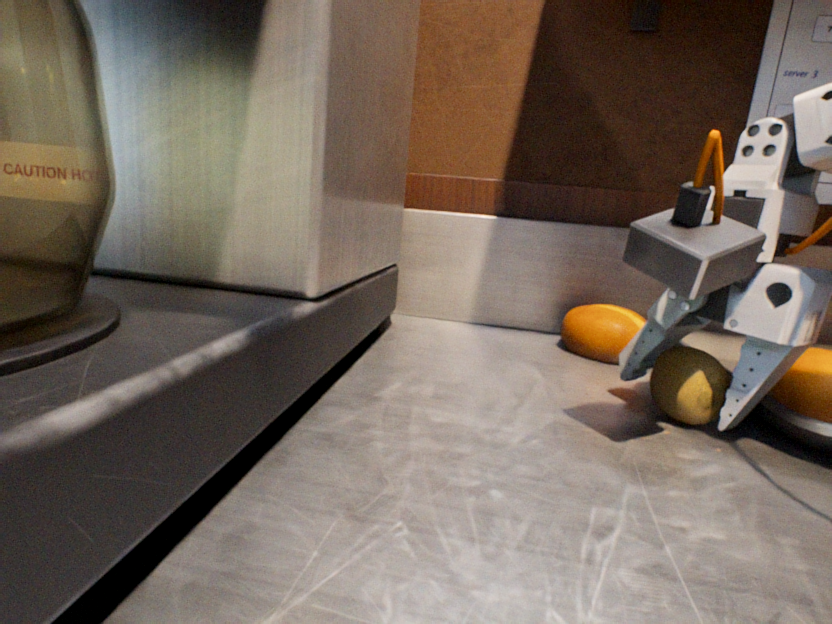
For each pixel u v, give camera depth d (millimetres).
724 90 457
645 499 209
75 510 110
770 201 228
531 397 320
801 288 232
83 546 113
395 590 147
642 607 149
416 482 207
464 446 243
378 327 472
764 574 169
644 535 184
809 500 221
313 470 209
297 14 222
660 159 478
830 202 459
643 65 464
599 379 371
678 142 472
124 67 241
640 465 240
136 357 145
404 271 529
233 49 230
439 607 142
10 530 94
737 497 218
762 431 297
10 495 93
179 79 237
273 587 144
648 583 159
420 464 222
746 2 441
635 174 484
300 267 246
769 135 234
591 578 159
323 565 154
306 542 164
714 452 262
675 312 281
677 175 478
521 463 231
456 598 146
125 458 124
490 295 518
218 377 164
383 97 336
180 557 152
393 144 384
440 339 448
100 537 118
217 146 241
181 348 157
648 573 164
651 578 162
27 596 100
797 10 434
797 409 299
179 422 145
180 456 148
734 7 443
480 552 167
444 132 507
